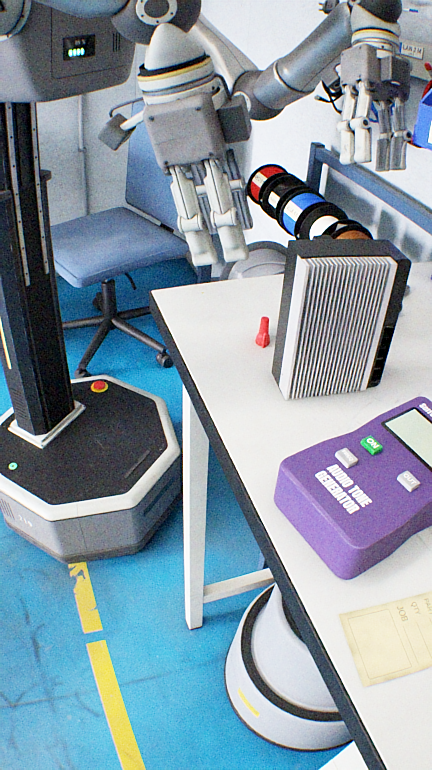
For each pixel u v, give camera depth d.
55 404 1.331
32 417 1.292
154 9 0.318
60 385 1.322
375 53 0.556
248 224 0.526
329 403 0.542
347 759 0.371
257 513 0.437
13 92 0.684
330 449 0.430
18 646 1.176
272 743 1.035
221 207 0.447
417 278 0.764
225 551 1.445
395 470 0.417
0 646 1.167
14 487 1.230
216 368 0.572
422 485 0.406
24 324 1.121
